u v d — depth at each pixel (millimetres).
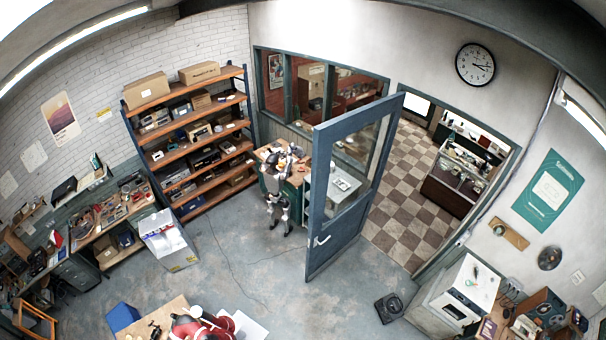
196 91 2475
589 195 477
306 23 1873
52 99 1196
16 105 774
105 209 2122
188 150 2476
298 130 2920
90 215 1923
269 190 2426
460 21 905
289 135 3088
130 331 1194
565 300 623
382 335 1918
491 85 961
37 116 1096
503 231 1220
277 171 2252
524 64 698
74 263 1657
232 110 3045
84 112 1612
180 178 2602
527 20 225
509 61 778
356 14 1453
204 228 3017
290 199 2807
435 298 1537
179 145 2540
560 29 147
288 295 2342
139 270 2389
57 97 1243
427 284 2028
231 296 2298
